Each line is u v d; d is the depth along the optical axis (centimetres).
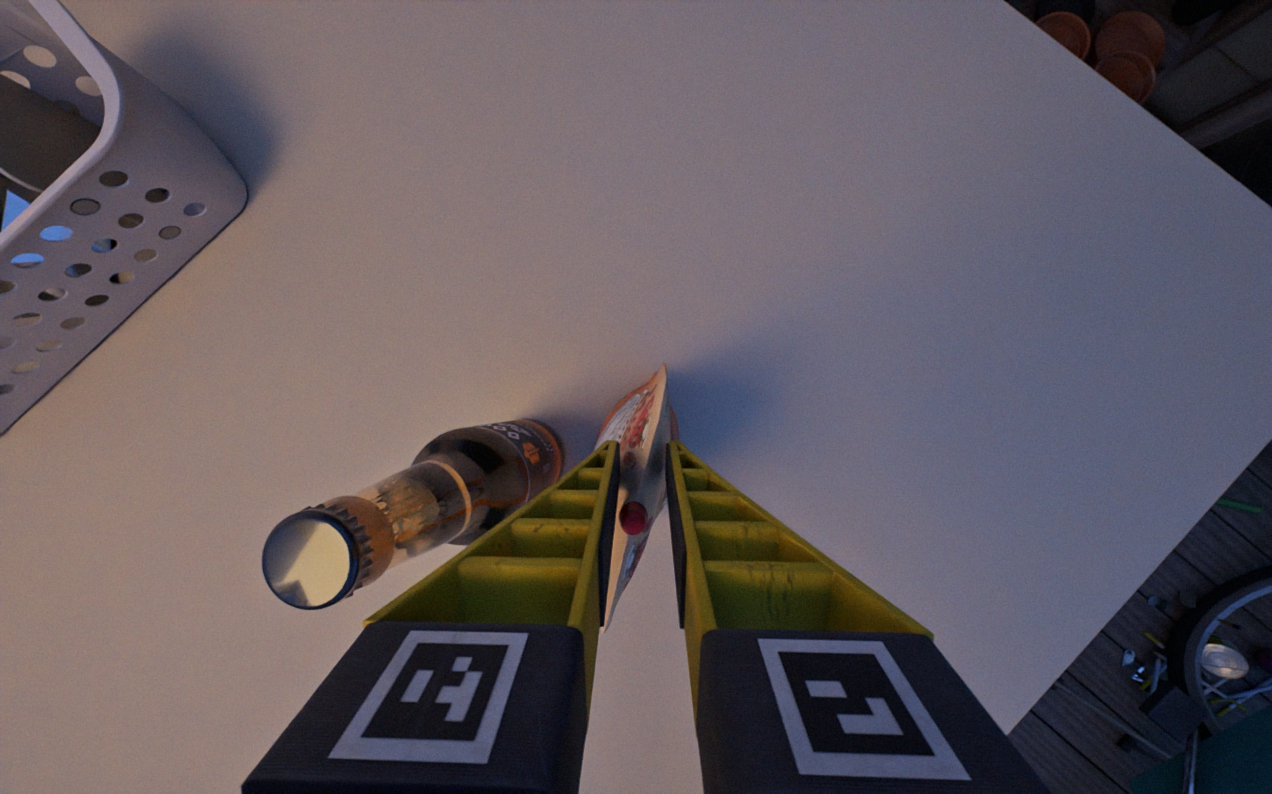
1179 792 91.8
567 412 33.3
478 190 33.5
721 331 32.8
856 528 32.4
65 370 34.4
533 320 33.4
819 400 32.5
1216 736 93.0
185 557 34.6
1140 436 31.6
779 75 32.5
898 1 32.1
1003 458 32.0
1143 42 91.4
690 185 32.8
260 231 34.2
